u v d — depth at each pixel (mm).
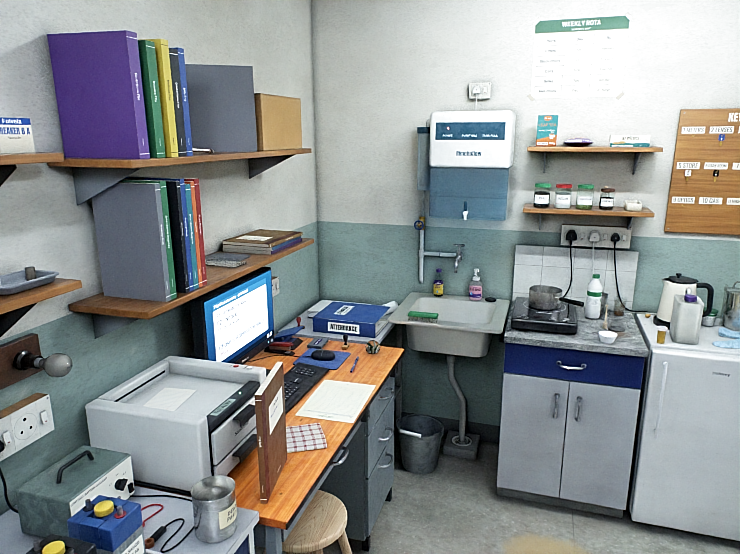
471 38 2702
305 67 2875
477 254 2946
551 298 2570
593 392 2409
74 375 1582
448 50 2746
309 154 3000
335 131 3010
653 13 2465
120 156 1434
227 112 1917
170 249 1558
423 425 3035
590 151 2487
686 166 2554
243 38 2294
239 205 2356
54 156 1264
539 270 2846
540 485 2585
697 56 2457
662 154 2585
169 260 1557
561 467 2756
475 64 2725
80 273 1575
